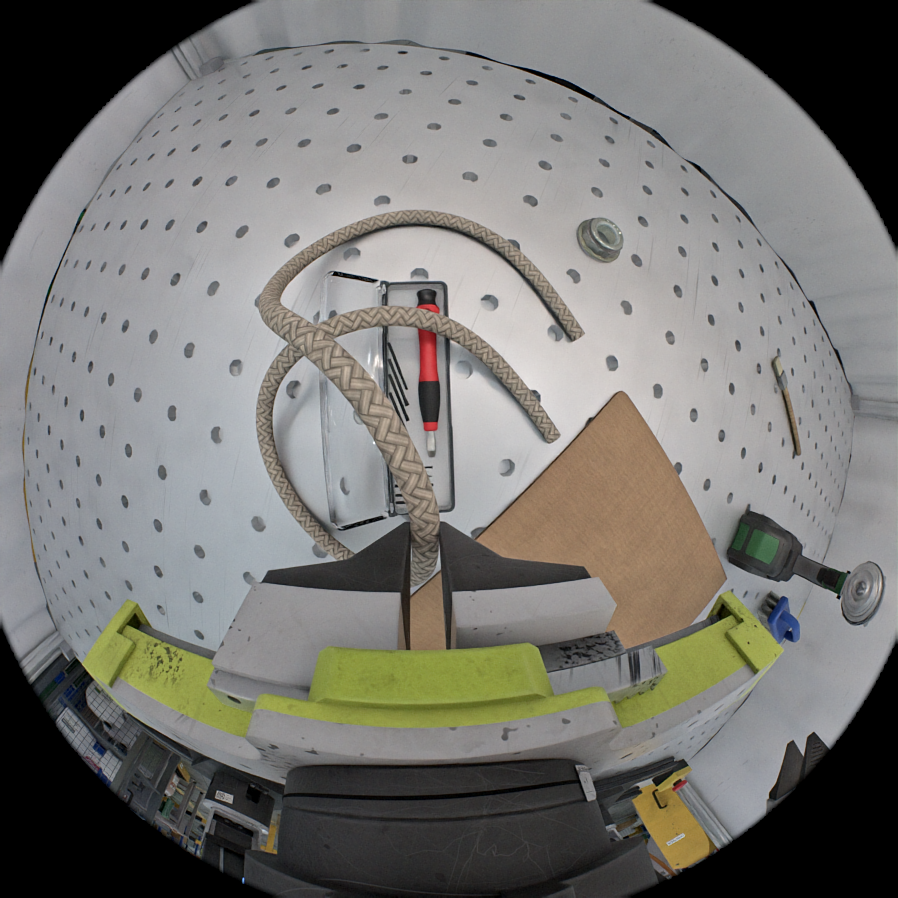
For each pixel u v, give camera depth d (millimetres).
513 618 63
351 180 189
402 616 72
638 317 226
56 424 166
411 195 197
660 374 233
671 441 241
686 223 227
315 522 206
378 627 60
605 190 211
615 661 50
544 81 188
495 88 186
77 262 146
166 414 192
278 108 164
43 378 154
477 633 62
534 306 216
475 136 194
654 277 224
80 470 179
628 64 118
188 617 209
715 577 265
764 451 262
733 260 233
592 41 107
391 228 199
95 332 168
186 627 210
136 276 170
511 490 228
